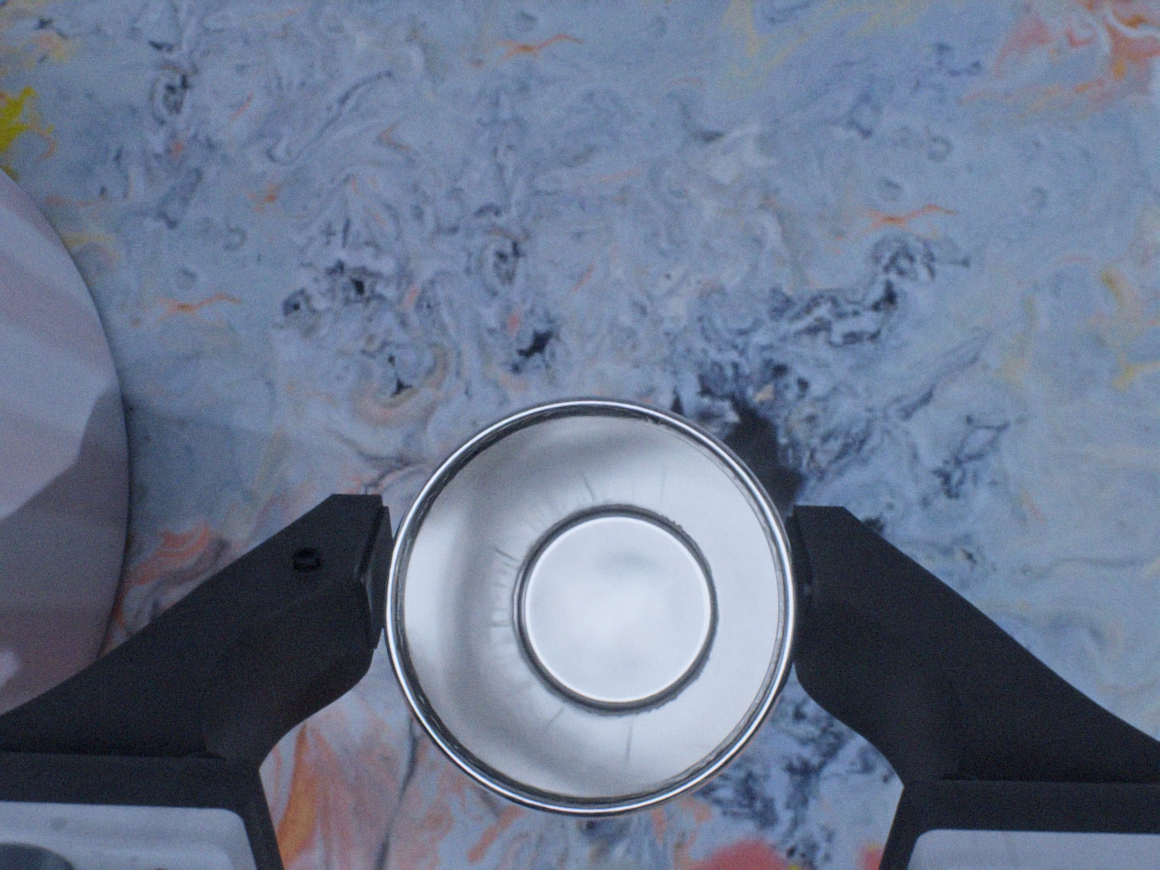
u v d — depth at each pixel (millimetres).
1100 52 245
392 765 231
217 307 256
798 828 220
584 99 256
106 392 239
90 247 262
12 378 199
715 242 246
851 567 147
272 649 138
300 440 247
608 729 201
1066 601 223
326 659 147
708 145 251
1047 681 126
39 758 101
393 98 261
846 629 141
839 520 158
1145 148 240
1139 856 93
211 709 124
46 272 231
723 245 246
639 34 258
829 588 142
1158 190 238
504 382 245
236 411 250
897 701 139
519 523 207
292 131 263
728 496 165
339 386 249
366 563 150
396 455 244
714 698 180
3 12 278
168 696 121
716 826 222
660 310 244
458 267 251
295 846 230
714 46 255
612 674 227
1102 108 243
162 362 254
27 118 271
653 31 258
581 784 156
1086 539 225
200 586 140
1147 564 223
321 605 141
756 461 235
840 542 153
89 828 94
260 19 270
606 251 248
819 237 244
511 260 250
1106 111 242
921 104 247
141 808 96
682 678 226
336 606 144
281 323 253
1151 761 114
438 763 230
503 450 166
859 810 220
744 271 244
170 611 135
